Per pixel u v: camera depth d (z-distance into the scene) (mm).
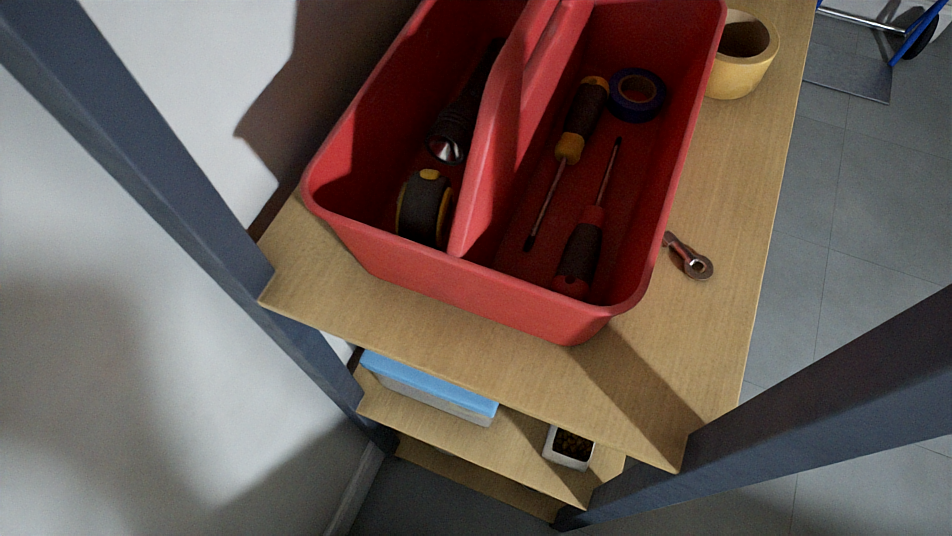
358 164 457
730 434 346
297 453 835
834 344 1481
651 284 496
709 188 547
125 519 501
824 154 1784
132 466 484
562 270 464
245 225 517
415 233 452
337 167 429
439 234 458
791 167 1755
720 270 505
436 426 845
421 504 1273
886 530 1273
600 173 548
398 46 463
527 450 832
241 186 492
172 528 580
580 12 491
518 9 591
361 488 1214
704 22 521
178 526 590
